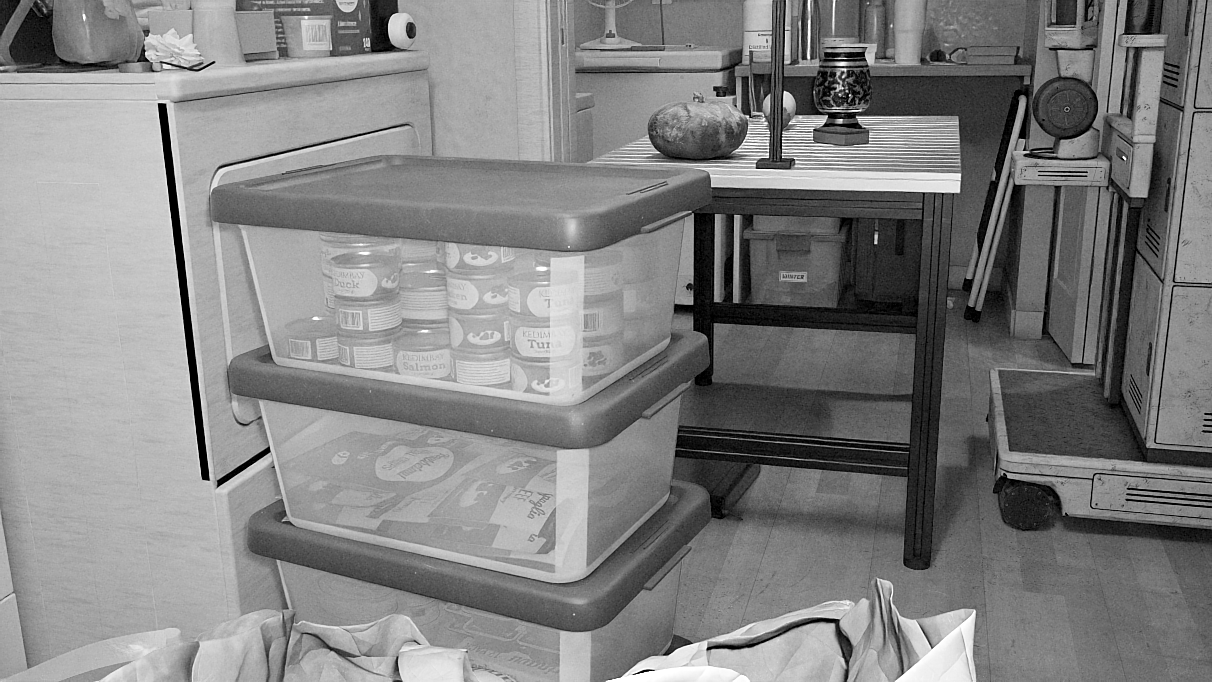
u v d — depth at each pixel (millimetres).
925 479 2085
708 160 2144
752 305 3118
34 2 1555
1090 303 3220
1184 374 2113
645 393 1102
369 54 1868
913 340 3578
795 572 2132
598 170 1253
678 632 1935
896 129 2602
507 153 2120
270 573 1629
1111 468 2182
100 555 1592
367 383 1110
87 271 1475
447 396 1070
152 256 1445
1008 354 3420
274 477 1625
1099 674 1795
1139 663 1823
